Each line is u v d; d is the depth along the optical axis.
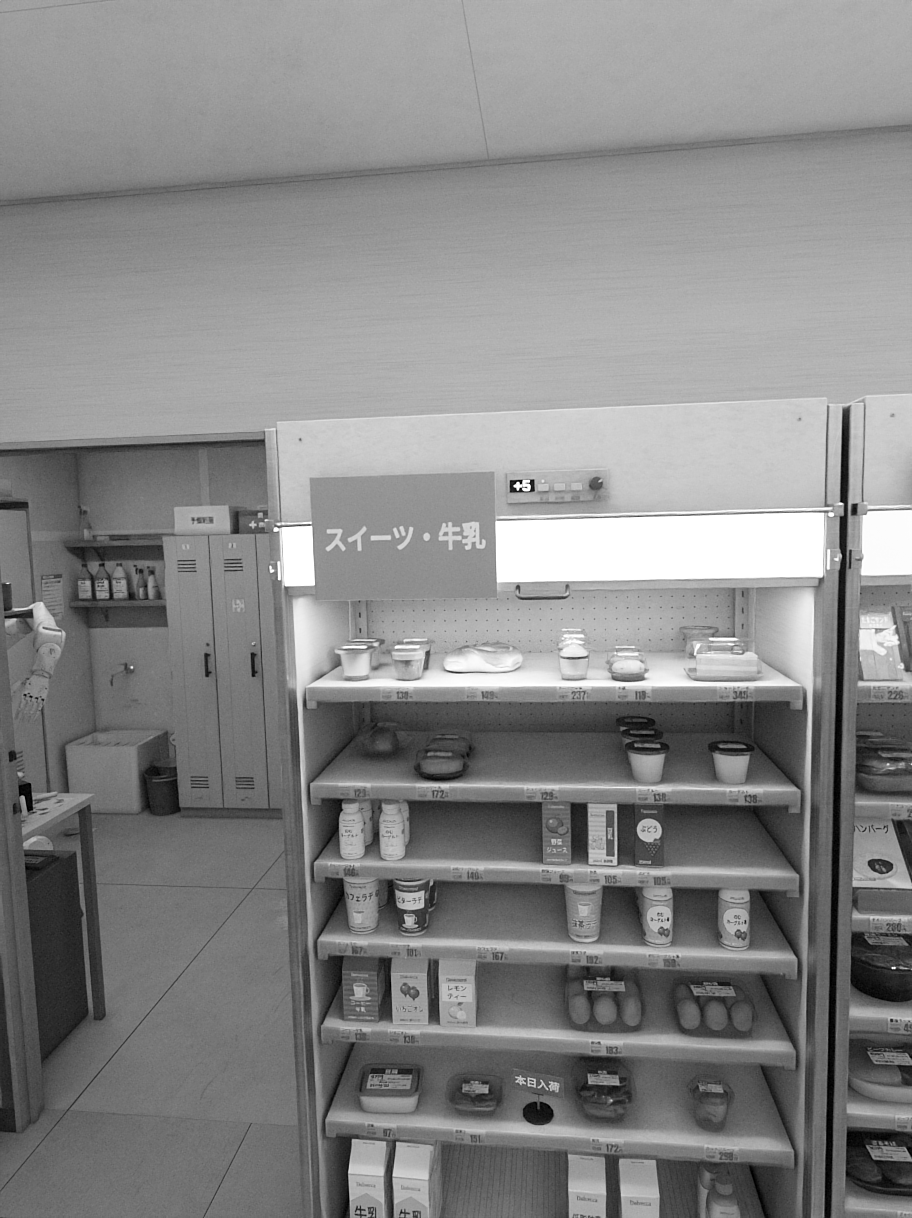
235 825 4.888
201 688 4.938
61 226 2.085
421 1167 1.499
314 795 1.441
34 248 2.100
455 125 1.766
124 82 1.568
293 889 1.376
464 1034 1.452
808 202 1.861
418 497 1.250
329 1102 1.562
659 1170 1.730
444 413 2.013
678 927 1.483
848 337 1.880
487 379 1.992
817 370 1.896
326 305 2.022
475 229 1.959
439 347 1.998
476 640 1.789
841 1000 1.280
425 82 1.595
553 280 1.949
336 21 1.399
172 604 4.905
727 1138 1.434
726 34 1.465
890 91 1.673
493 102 1.676
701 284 1.908
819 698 1.247
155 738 5.352
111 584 5.471
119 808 5.145
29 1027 2.398
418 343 2.004
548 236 1.940
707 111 1.734
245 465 5.271
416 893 1.463
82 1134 2.367
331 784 1.435
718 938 1.422
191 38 1.436
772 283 1.889
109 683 5.548
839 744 1.251
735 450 1.216
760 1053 1.389
